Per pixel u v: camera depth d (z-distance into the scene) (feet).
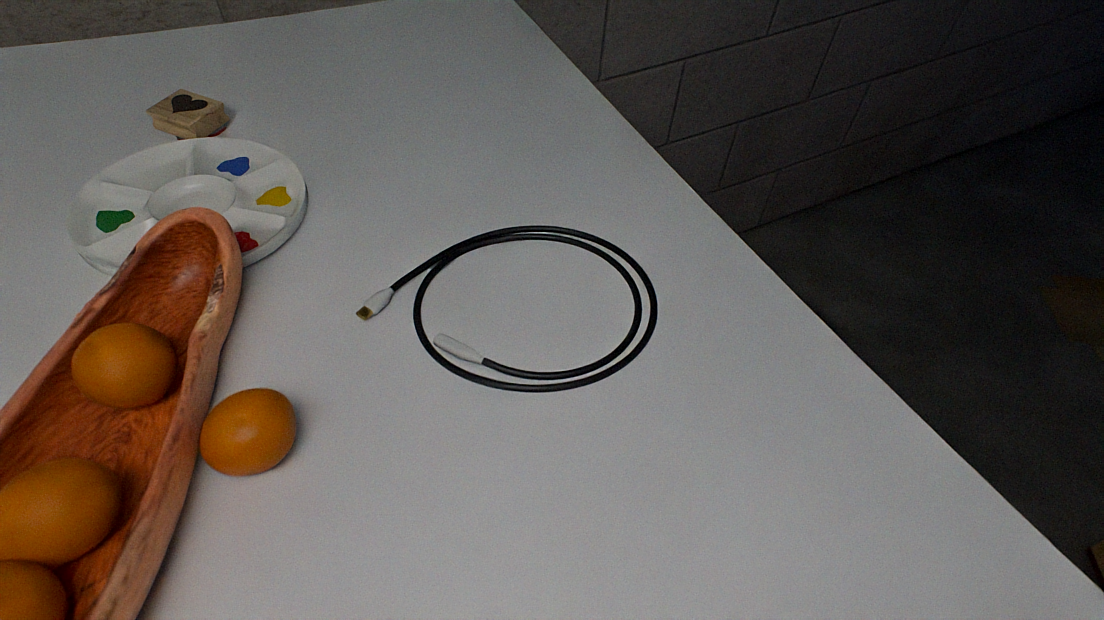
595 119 2.201
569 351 1.555
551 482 1.335
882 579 1.243
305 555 1.229
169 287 1.565
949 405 5.094
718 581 1.223
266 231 1.766
